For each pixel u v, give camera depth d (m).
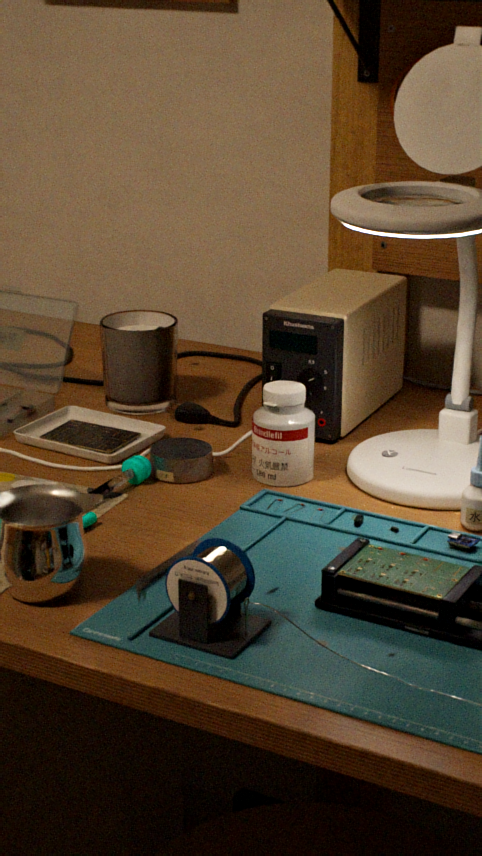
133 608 1.067
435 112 1.211
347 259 1.593
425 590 1.028
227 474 1.324
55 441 1.391
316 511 1.237
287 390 1.280
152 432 1.418
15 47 1.776
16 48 1.775
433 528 1.199
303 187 1.637
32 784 1.423
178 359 1.655
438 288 1.592
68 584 1.072
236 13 1.611
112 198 1.773
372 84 1.514
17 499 1.101
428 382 1.556
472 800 0.867
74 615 1.063
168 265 1.763
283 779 1.928
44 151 1.803
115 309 1.824
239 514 1.231
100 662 0.998
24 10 1.752
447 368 1.617
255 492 1.284
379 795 1.814
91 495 1.089
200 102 1.670
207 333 1.765
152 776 1.645
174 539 1.190
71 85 1.752
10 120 1.814
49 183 1.814
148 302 1.795
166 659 0.996
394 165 1.517
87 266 1.825
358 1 1.493
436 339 1.613
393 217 1.104
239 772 1.964
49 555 1.058
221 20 1.623
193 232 1.730
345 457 1.365
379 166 1.526
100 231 1.798
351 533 1.191
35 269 1.869
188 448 1.351
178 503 1.261
